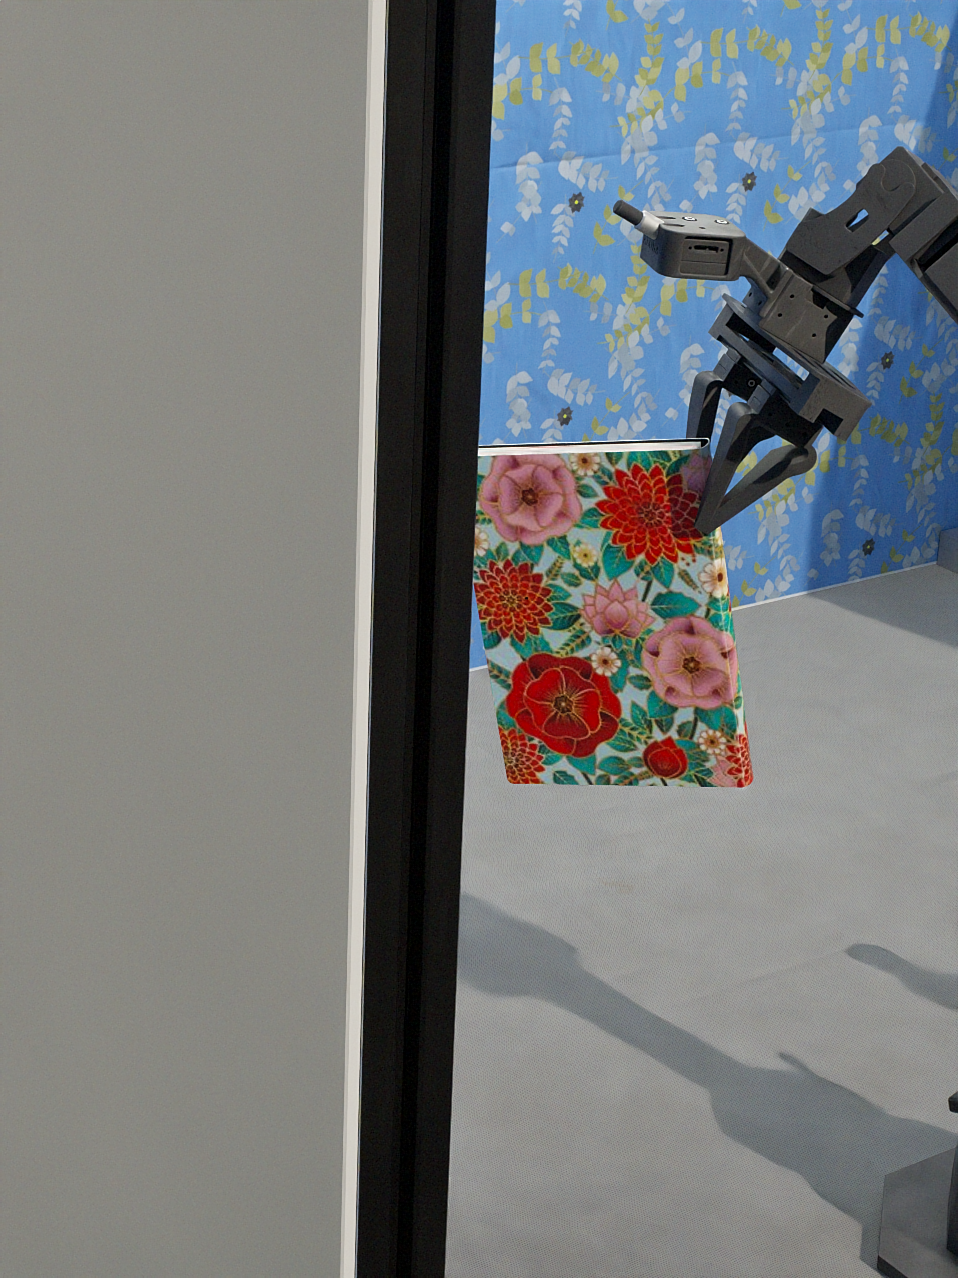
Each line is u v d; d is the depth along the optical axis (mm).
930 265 1420
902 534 2599
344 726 861
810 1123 1684
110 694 1010
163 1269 1072
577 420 2313
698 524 1469
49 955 1112
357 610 841
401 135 789
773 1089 1720
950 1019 1812
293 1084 942
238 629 911
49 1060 1134
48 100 958
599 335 2295
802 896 1971
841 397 1391
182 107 874
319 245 817
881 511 2571
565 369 2286
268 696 902
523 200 2199
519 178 2189
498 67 2140
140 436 947
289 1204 963
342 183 799
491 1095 1701
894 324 2494
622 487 1480
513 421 2273
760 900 1962
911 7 2370
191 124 871
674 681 1524
